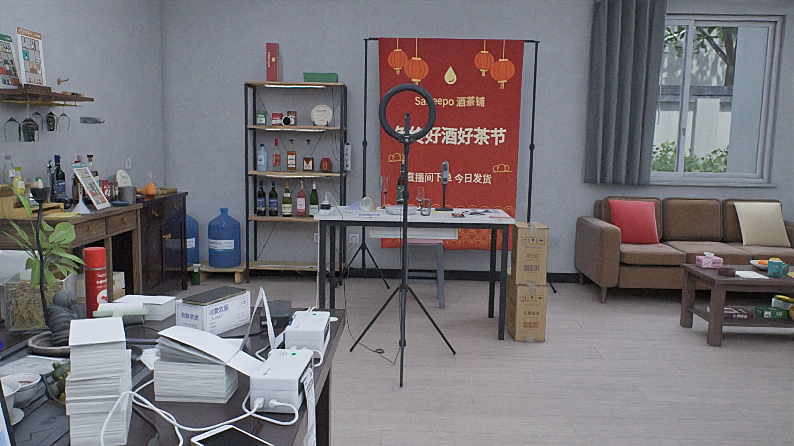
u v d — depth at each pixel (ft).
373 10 17.576
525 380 10.686
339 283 17.451
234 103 17.994
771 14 17.311
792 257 15.511
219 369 3.677
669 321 14.479
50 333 4.727
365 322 13.939
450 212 13.540
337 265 17.900
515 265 12.768
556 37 17.535
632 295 16.944
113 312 4.979
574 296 16.709
